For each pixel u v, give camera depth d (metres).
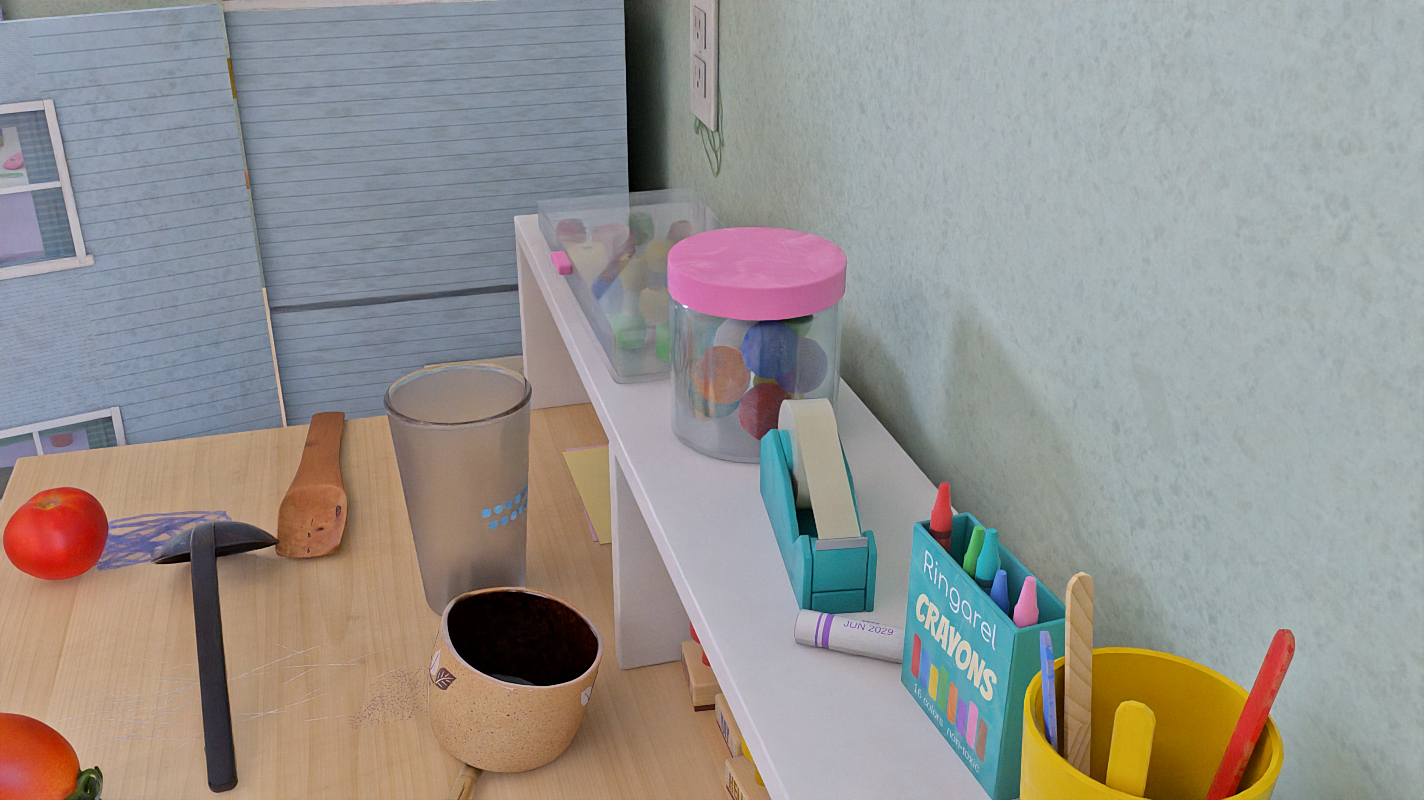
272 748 0.748
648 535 0.774
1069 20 0.550
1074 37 0.548
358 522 0.964
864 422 0.744
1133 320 0.530
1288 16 0.425
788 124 0.908
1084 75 0.544
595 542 0.941
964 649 0.481
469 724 0.699
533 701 0.690
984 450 0.674
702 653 0.786
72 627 0.849
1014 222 0.616
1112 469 0.558
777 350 0.676
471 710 0.695
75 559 0.869
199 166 1.105
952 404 0.705
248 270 1.159
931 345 0.722
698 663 0.785
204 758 0.740
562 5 1.148
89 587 0.889
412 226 1.195
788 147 0.914
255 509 0.980
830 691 0.533
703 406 0.726
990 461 0.669
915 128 0.709
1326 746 0.448
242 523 0.885
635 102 1.363
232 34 1.087
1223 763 0.399
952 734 0.500
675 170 1.233
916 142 0.710
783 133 0.921
